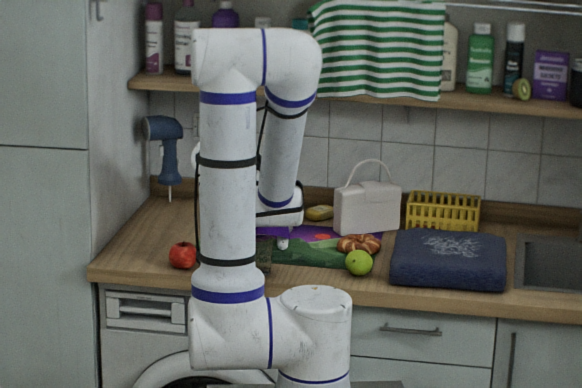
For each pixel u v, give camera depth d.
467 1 3.598
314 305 2.912
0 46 3.296
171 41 3.806
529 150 3.727
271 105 2.896
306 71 2.749
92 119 3.378
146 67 3.708
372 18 3.188
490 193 3.799
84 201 3.420
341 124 3.805
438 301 3.297
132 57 3.671
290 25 3.722
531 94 3.582
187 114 3.882
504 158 3.750
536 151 3.724
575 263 3.661
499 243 3.501
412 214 3.835
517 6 3.576
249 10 3.727
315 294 2.969
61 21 3.240
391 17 3.178
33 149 3.390
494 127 3.721
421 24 3.173
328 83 3.290
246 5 3.723
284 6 3.703
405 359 3.421
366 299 3.332
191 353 2.902
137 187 3.855
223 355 2.906
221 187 2.803
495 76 3.666
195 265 3.469
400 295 3.310
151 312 3.520
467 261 3.370
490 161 3.762
